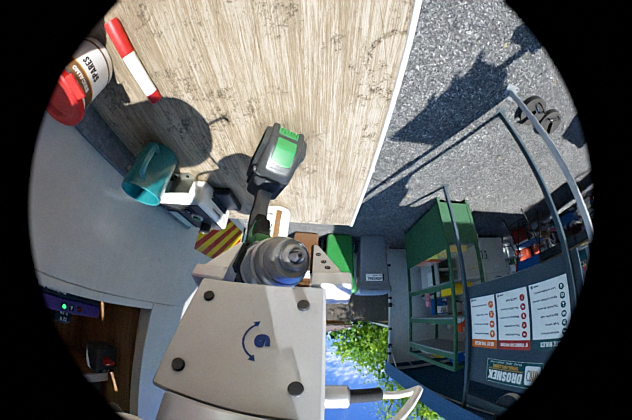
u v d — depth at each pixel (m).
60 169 0.171
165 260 0.467
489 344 0.865
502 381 0.617
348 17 0.140
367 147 0.297
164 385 0.051
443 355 1.340
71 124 0.142
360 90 0.213
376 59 0.176
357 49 0.169
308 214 0.518
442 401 1.006
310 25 0.150
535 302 0.612
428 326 2.672
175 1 0.112
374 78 0.197
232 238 1.330
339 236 2.987
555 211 0.560
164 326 0.434
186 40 0.155
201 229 0.454
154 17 0.121
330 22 0.146
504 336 0.763
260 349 0.072
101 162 0.260
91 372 0.239
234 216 0.569
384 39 0.154
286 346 0.074
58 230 0.172
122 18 0.106
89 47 0.106
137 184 0.257
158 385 0.050
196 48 0.166
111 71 0.160
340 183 0.387
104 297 0.258
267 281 0.132
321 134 0.282
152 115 0.247
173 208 0.403
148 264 0.401
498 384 0.635
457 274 2.506
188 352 0.066
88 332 0.341
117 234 0.310
